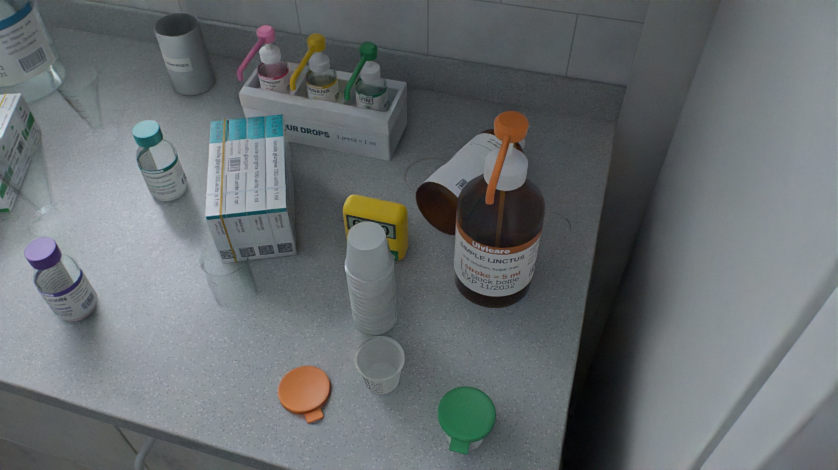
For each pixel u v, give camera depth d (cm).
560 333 79.0
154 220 92.0
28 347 79.9
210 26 111.1
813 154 37.7
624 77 96.4
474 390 69.4
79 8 116.7
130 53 116.2
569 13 91.9
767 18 55.1
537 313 80.8
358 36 104.7
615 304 121.2
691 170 75.1
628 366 89.7
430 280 84.3
